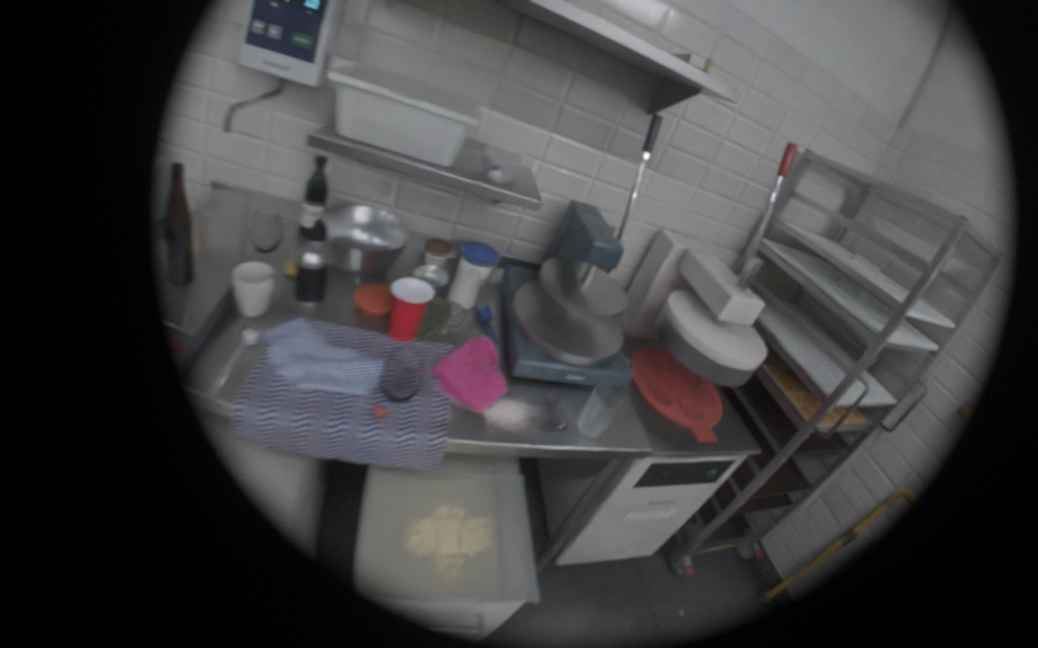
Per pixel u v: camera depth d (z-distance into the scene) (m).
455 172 0.915
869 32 1.304
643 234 1.459
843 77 1.364
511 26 1.042
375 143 0.848
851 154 1.537
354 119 0.810
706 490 1.209
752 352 1.097
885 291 1.028
